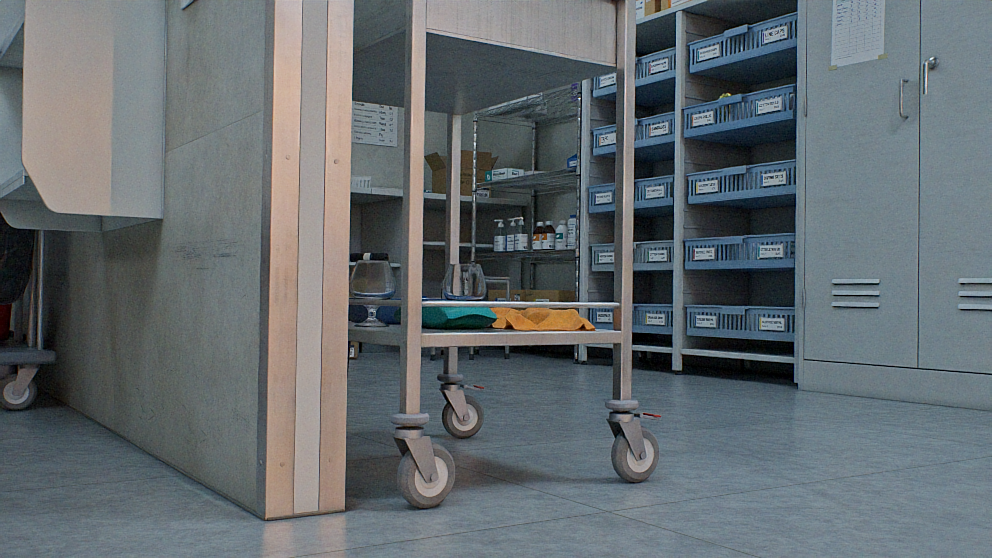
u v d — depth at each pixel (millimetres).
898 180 3195
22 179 1775
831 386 3397
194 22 1748
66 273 2777
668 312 4491
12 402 2583
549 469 1832
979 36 2974
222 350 1571
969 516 1484
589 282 4668
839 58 3399
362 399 2990
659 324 4226
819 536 1344
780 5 4044
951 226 3036
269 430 1389
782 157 4214
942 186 3065
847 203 3359
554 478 1743
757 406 2958
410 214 1464
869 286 3278
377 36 1577
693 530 1368
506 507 1499
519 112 5467
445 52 1636
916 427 2521
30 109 1767
